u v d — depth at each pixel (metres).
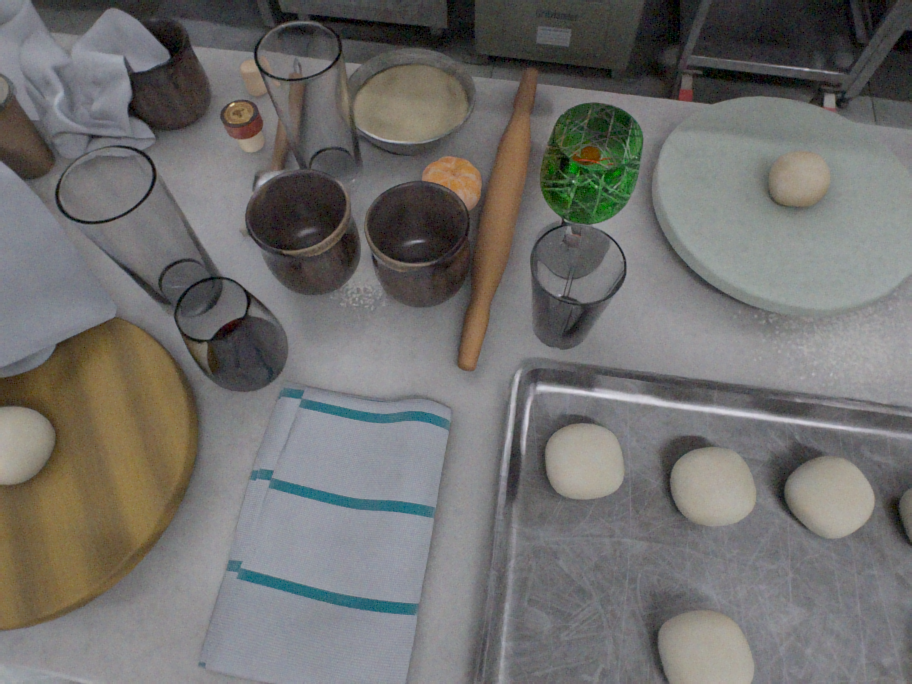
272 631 0.426
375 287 0.556
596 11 1.688
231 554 0.452
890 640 0.426
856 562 0.449
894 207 0.549
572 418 0.500
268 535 0.455
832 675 0.417
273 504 0.464
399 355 0.527
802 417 0.495
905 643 0.425
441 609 0.439
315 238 0.568
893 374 0.517
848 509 0.425
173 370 0.480
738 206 0.550
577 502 0.470
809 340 0.531
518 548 0.455
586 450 0.442
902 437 0.490
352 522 0.455
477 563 0.452
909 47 1.971
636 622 0.433
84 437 0.456
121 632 0.432
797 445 0.489
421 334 0.535
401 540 0.436
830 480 0.433
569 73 1.917
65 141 0.605
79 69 0.563
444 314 0.544
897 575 0.445
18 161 0.586
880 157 0.575
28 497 0.437
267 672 0.416
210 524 0.465
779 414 0.496
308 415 0.496
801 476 0.446
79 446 0.453
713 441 0.490
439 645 0.428
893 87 1.890
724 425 0.496
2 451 0.412
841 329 0.535
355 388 0.513
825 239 0.534
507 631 0.431
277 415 0.498
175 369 0.481
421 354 0.527
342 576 0.436
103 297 0.490
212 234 0.583
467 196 0.561
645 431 0.494
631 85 1.893
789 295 0.510
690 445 0.489
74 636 0.431
